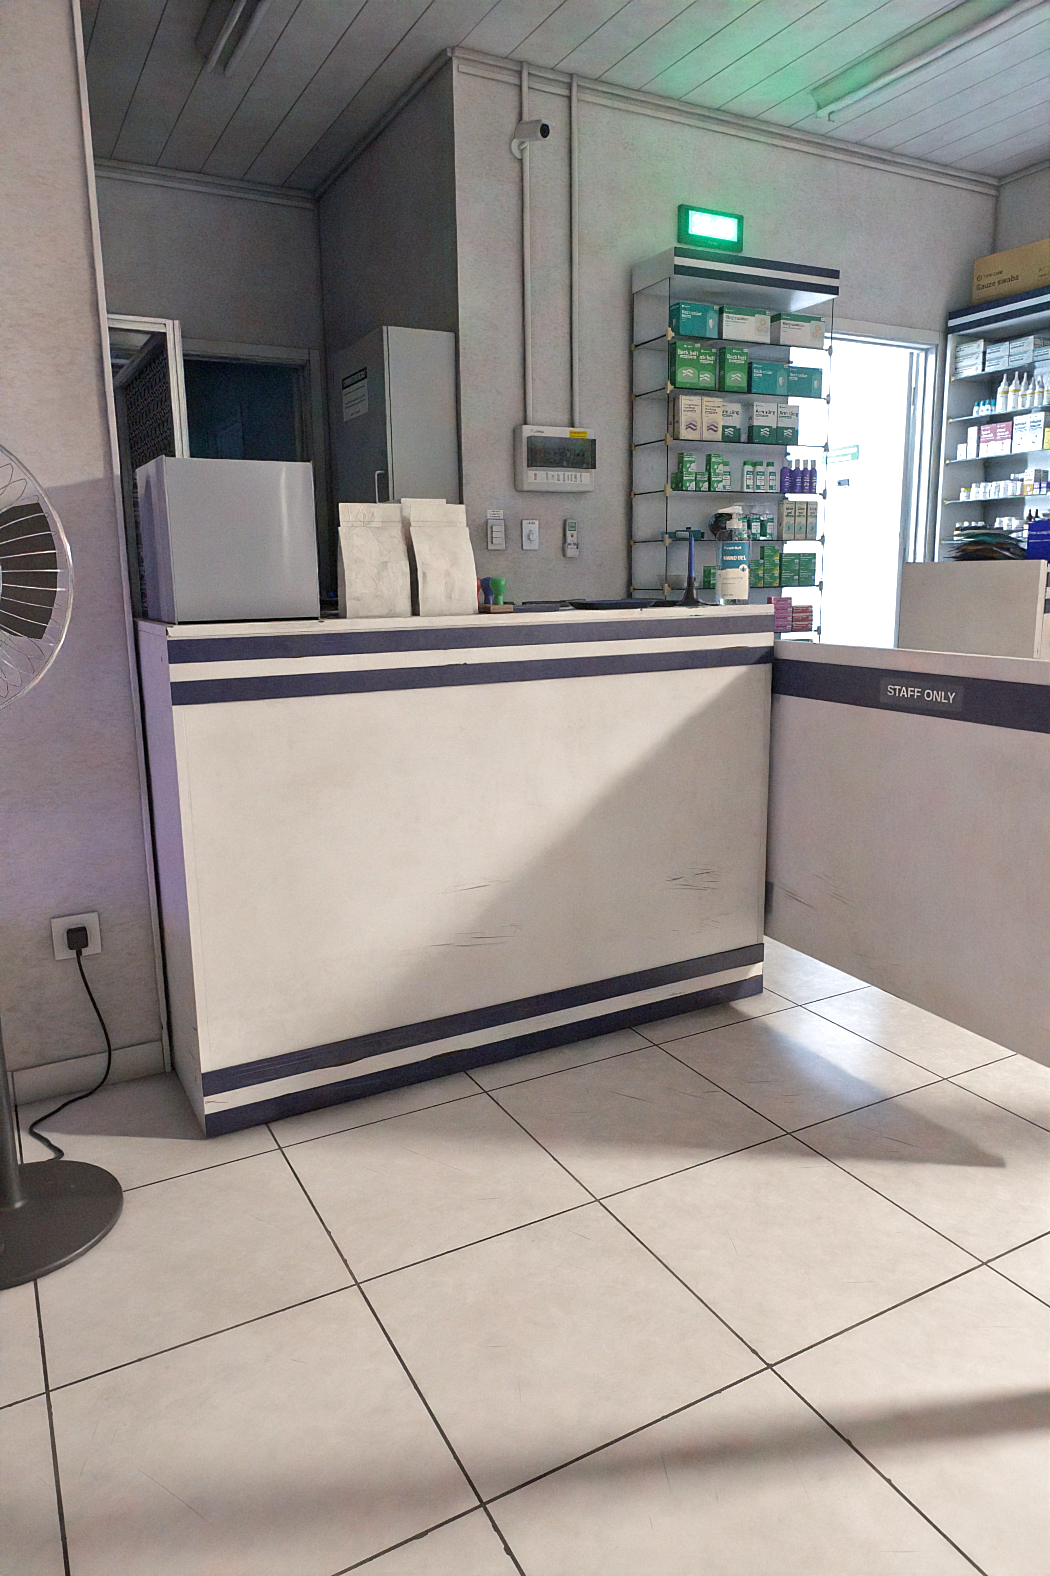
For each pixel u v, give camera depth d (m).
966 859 1.898
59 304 1.814
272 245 5.167
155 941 2.061
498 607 1.983
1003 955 1.845
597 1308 1.419
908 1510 1.109
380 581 1.899
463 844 2.013
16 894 1.936
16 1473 1.172
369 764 1.894
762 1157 1.777
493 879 2.058
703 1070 2.089
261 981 1.863
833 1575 1.038
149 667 1.878
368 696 1.872
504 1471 1.164
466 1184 1.712
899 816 2.033
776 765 2.351
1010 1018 1.845
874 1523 1.094
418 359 3.962
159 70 3.929
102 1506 1.128
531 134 3.842
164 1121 1.925
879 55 3.870
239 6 3.319
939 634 2.982
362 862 1.919
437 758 1.957
